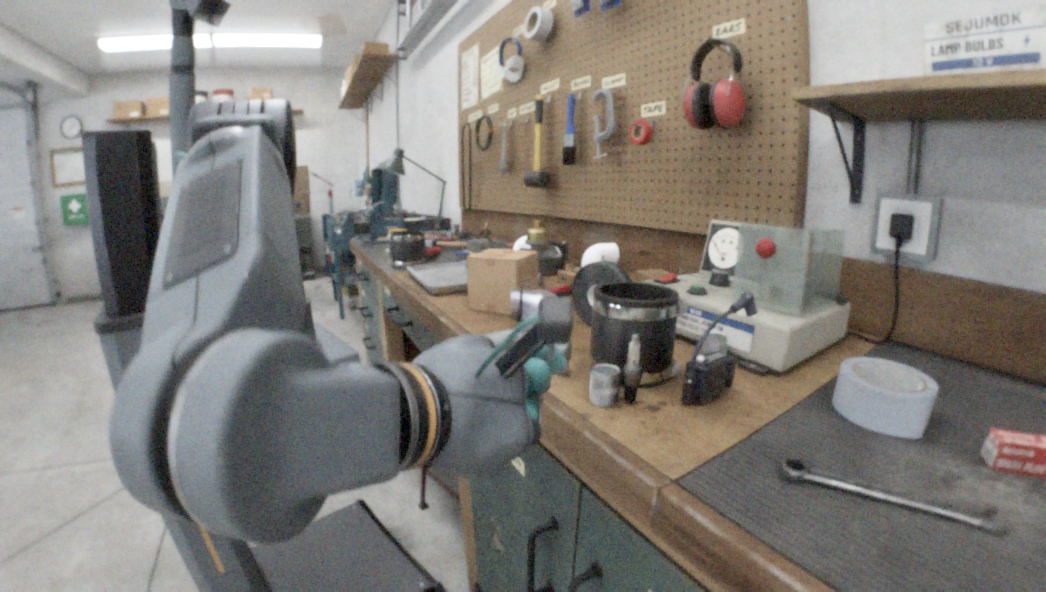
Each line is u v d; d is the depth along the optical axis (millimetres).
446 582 1094
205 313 150
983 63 323
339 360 704
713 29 779
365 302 1869
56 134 3638
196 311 151
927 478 261
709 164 861
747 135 765
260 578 630
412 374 208
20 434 1444
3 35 2110
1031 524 185
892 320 576
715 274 678
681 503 283
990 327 437
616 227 1196
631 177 1084
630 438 373
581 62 1189
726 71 777
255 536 116
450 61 2267
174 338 134
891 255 555
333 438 154
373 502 1429
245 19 3342
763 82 709
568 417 415
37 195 3599
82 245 4087
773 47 673
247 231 179
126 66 3775
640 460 339
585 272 683
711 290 651
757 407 413
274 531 125
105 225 413
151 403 112
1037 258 388
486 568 809
